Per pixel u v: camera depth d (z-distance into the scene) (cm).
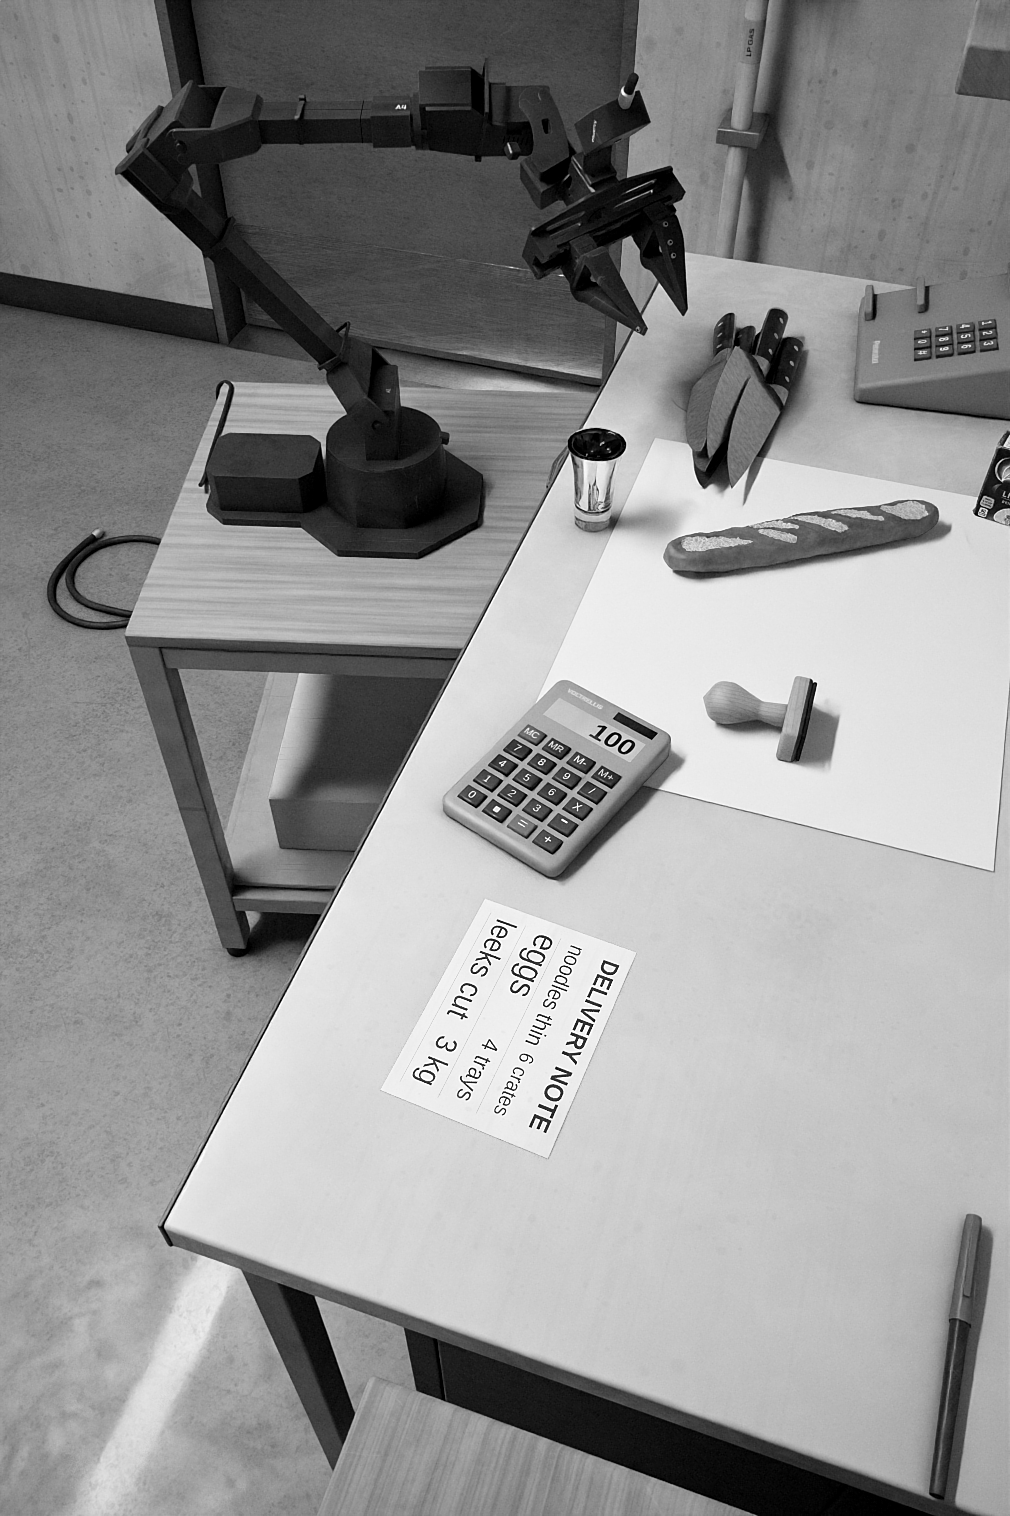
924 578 101.8
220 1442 124.9
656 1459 104.2
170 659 123.4
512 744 86.4
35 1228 139.5
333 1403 90.0
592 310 245.8
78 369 263.6
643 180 104.6
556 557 103.6
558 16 209.1
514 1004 74.6
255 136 104.5
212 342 271.2
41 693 197.4
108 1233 139.2
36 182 256.4
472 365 264.6
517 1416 108.6
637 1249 64.7
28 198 259.9
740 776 87.0
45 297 277.0
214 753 188.7
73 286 272.3
